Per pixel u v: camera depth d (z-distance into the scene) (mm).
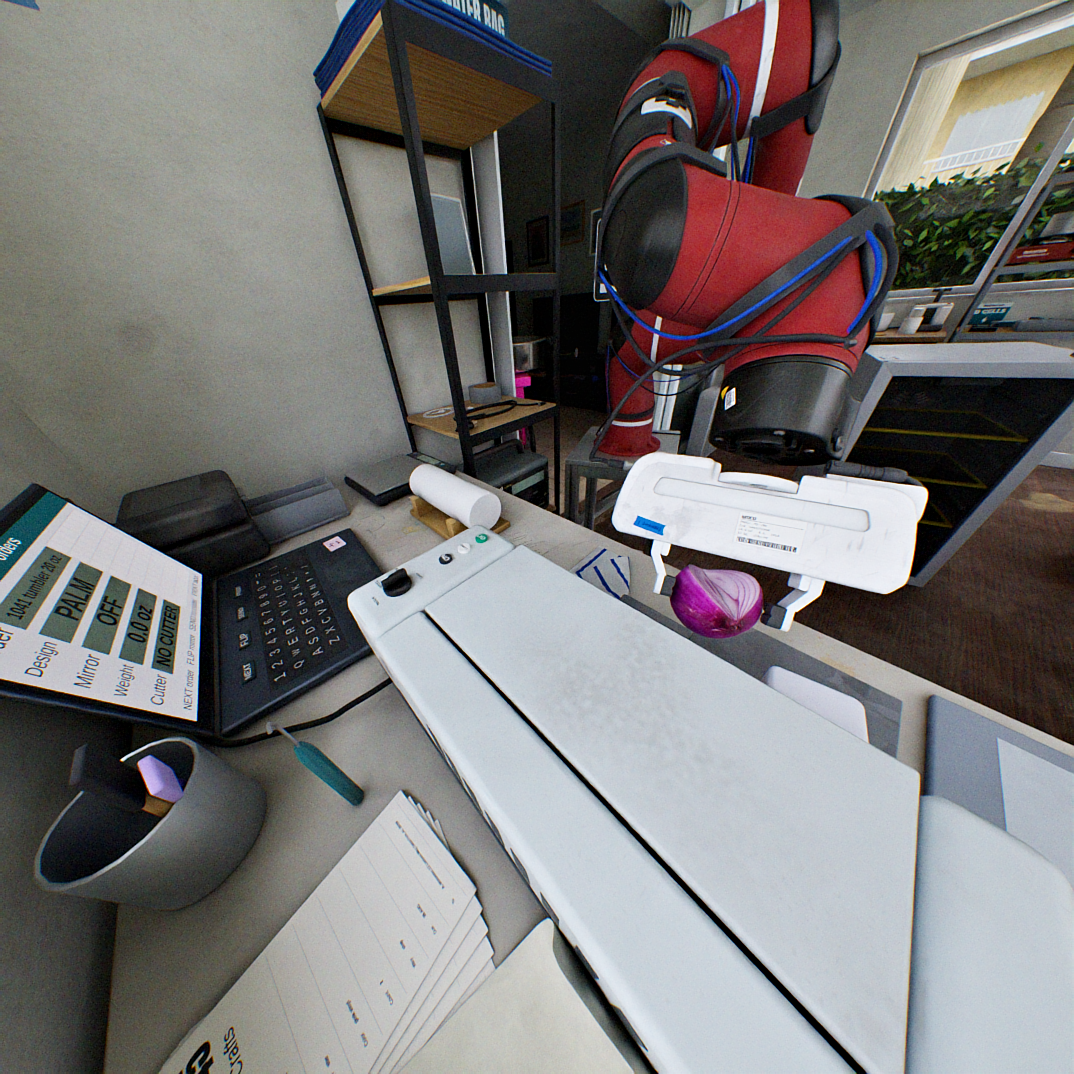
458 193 891
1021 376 933
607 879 141
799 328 222
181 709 305
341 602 457
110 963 237
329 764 237
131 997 205
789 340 218
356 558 540
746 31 354
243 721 330
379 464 834
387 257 835
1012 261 1685
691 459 257
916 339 1869
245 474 803
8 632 240
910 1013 114
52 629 265
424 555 341
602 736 187
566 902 136
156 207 573
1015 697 976
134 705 273
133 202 556
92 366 590
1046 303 1835
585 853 148
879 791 158
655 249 223
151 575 408
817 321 218
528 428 2413
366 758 307
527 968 201
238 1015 193
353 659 385
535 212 3696
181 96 549
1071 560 1400
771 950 122
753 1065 105
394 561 553
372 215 782
